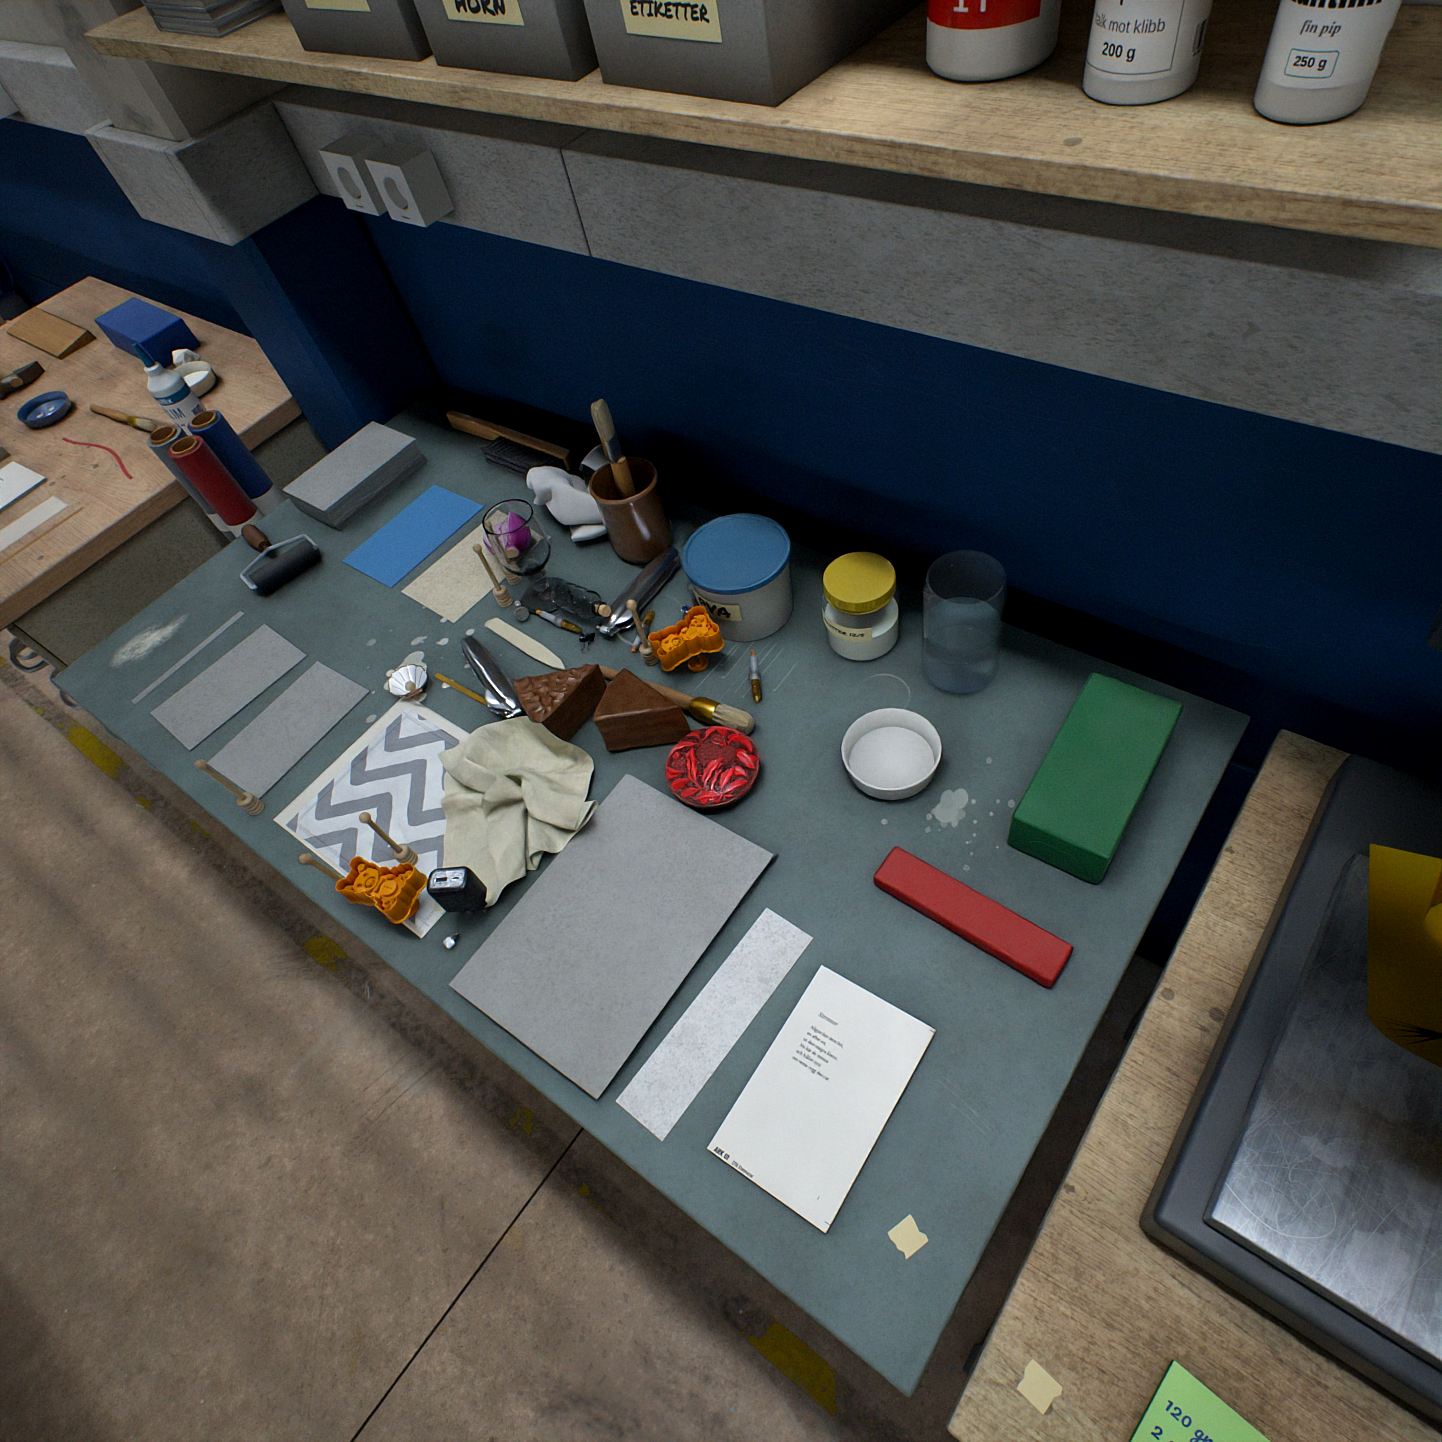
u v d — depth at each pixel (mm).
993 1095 774
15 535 1515
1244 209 462
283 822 1066
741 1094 799
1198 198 470
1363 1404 621
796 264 895
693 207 918
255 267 1317
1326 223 445
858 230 824
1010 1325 677
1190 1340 656
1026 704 1006
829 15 599
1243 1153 647
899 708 1029
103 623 1559
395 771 1085
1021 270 760
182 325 1778
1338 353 662
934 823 937
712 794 961
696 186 896
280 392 1664
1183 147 483
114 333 1800
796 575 1179
